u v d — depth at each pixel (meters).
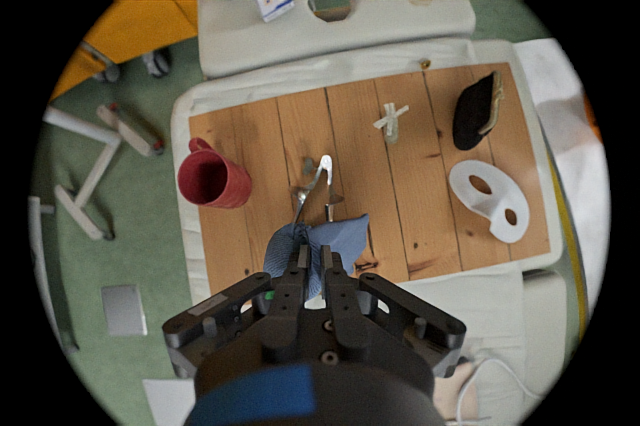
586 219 0.470
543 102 0.488
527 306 0.402
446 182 0.421
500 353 0.402
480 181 0.416
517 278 0.406
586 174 0.474
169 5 0.822
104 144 1.242
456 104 0.424
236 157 0.450
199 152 0.359
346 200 0.432
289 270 0.144
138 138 1.105
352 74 0.442
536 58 0.492
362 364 0.082
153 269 1.189
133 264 1.199
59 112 0.783
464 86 0.425
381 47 0.440
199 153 0.362
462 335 0.094
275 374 0.051
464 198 0.398
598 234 0.465
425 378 0.077
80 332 1.214
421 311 0.109
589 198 0.471
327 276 0.138
